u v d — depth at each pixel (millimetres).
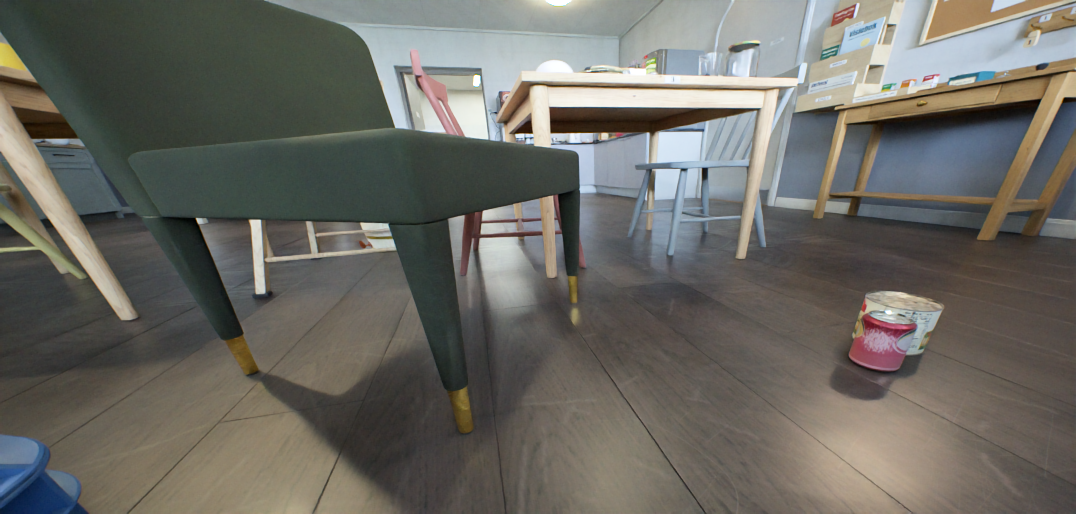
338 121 750
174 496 390
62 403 564
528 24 4340
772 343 678
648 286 1024
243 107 592
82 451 461
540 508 363
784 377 570
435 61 4485
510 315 850
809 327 738
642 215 2525
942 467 395
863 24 1953
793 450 425
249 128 597
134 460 443
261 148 358
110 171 468
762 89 1044
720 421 477
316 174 345
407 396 553
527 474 404
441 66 4521
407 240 341
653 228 1980
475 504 369
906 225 1822
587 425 478
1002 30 1518
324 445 458
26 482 116
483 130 7350
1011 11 1478
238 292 1094
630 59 4664
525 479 397
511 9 3922
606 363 628
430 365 640
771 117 1073
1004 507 348
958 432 444
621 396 536
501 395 548
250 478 411
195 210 445
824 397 518
